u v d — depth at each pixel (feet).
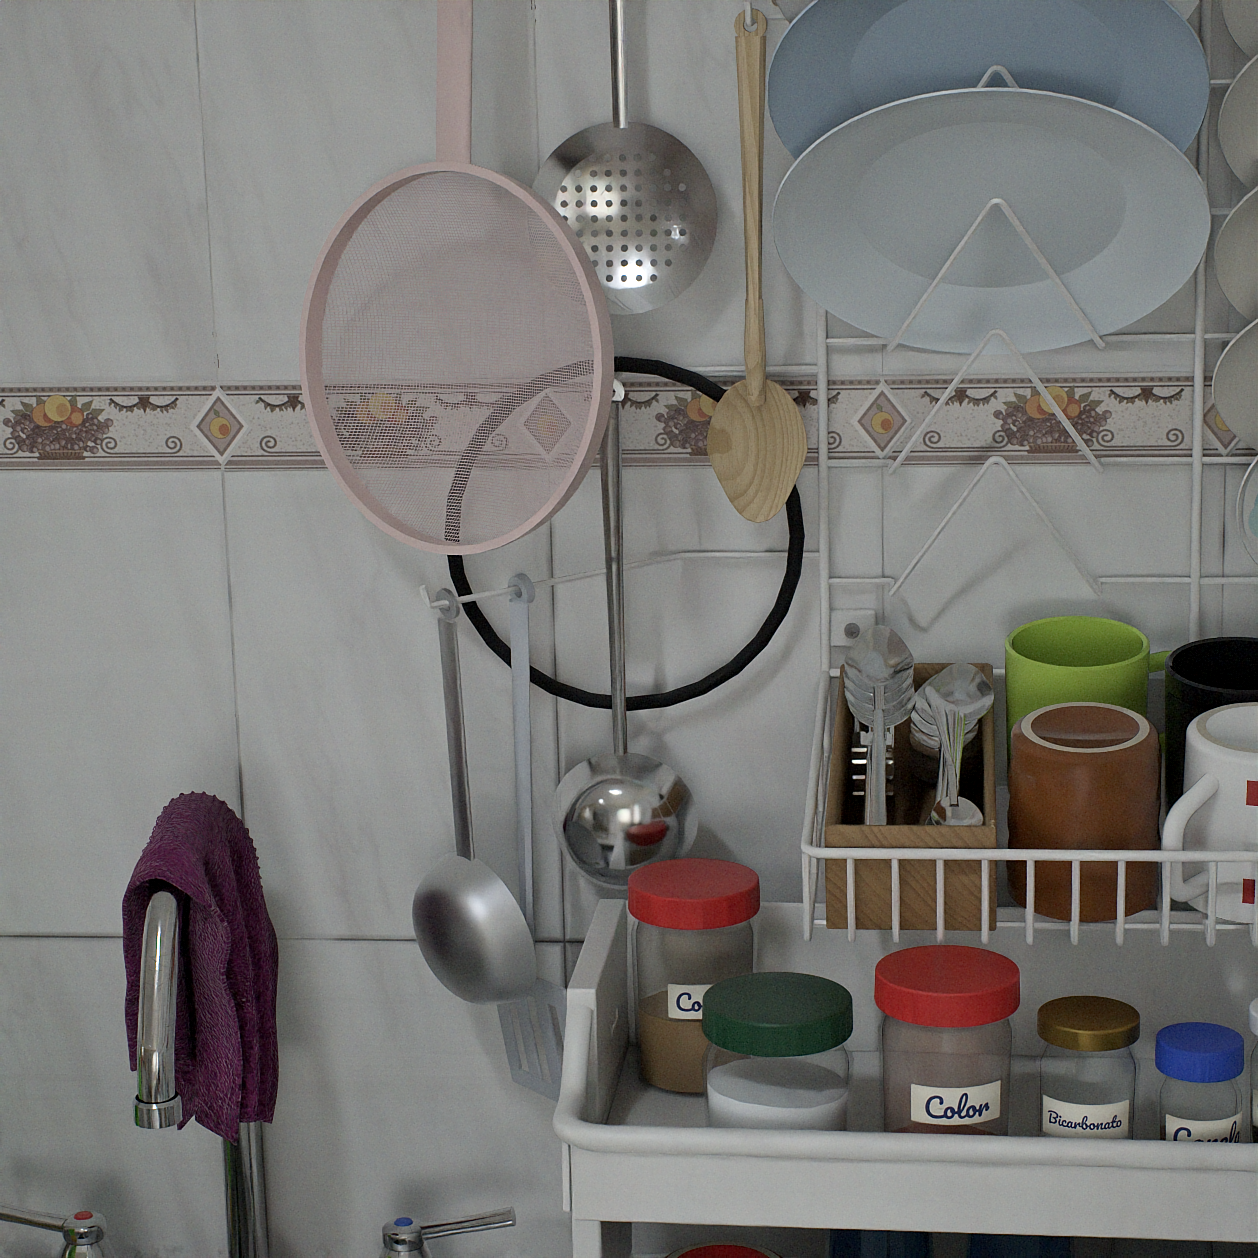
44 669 6.164
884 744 5.551
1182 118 5.431
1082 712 5.357
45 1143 6.415
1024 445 5.841
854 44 5.378
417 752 6.120
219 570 6.074
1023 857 5.146
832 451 5.883
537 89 5.779
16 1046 6.369
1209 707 5.416
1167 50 5.291
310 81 5.822
